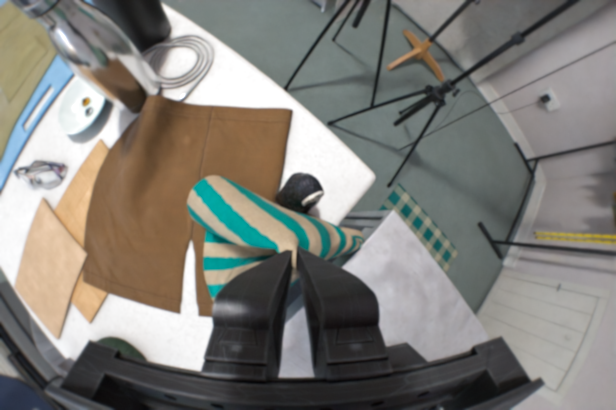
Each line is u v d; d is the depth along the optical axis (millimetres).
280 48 1036
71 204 238
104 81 164
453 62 1220
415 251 345
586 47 461
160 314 263
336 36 1009
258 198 202
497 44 843
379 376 53
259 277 87
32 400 389
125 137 251
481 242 1213
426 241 1139
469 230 1195
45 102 220
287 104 293
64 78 227
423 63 1173
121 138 253
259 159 278
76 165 243
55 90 224
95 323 243
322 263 106
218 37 986
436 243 1151
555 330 648
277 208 191
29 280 215
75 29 98
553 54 638
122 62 165
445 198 1166
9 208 211
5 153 202
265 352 59
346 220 510
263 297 70
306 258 115
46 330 221
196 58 270
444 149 1173
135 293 255
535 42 647
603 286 523
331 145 302
